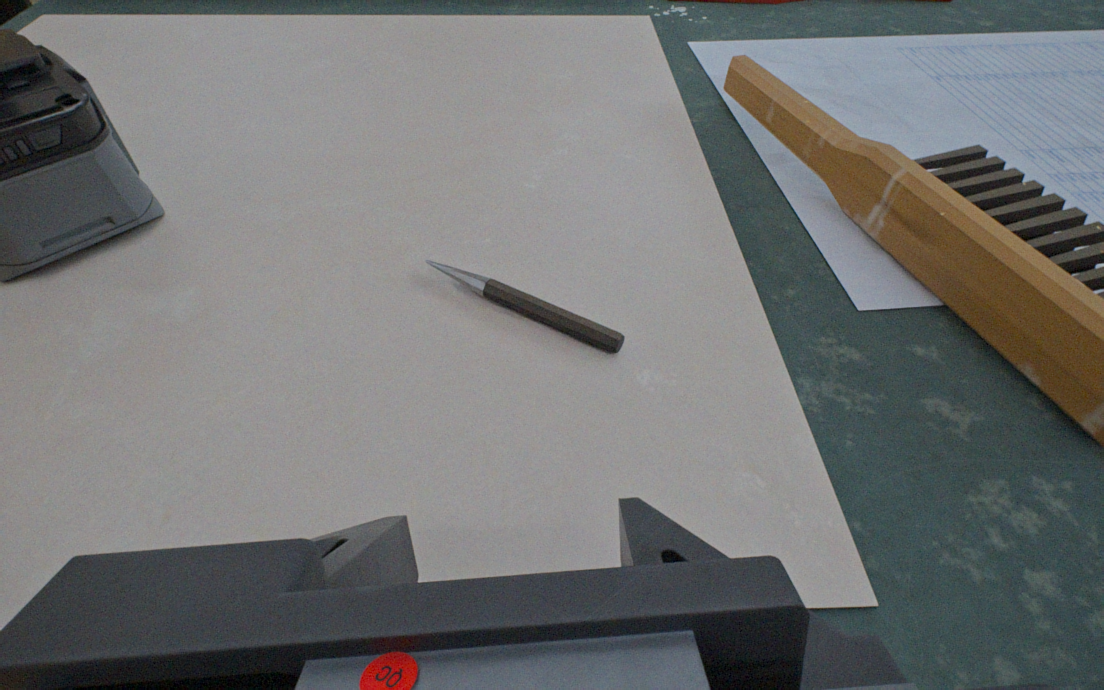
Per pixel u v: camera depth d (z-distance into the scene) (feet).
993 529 0.646
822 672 0.262
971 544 0.634
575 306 0.863
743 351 0.808
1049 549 0.631
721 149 1.173
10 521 0.633
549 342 0.815
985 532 0.643
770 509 0.652
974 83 1.375
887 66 1.432
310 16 1.601
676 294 0.882
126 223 0.924
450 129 1.203
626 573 0.215
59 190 0.842
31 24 1.542
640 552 0.342
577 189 1.064
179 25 1.549
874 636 0.277
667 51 1.487
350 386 0.760
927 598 0.596
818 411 0.749
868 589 0.595
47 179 0.826
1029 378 0.766
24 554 0.609
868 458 0.704
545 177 1.089
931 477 0.688
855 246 0.965
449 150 1.148
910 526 0.647
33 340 0.807
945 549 0.630
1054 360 0.730
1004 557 0.625
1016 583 0.607
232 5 1.664
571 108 1.268
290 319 0.839
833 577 0.603
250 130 1.191
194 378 0.766
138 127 1.194
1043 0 1.767
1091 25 1.637
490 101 1.286
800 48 1.498
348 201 1.031
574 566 0.608
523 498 0.658
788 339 0.831
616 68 1.404
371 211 1.013
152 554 0.243
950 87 1.359
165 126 1.198
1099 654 0.563
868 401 0.760
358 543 0.319
